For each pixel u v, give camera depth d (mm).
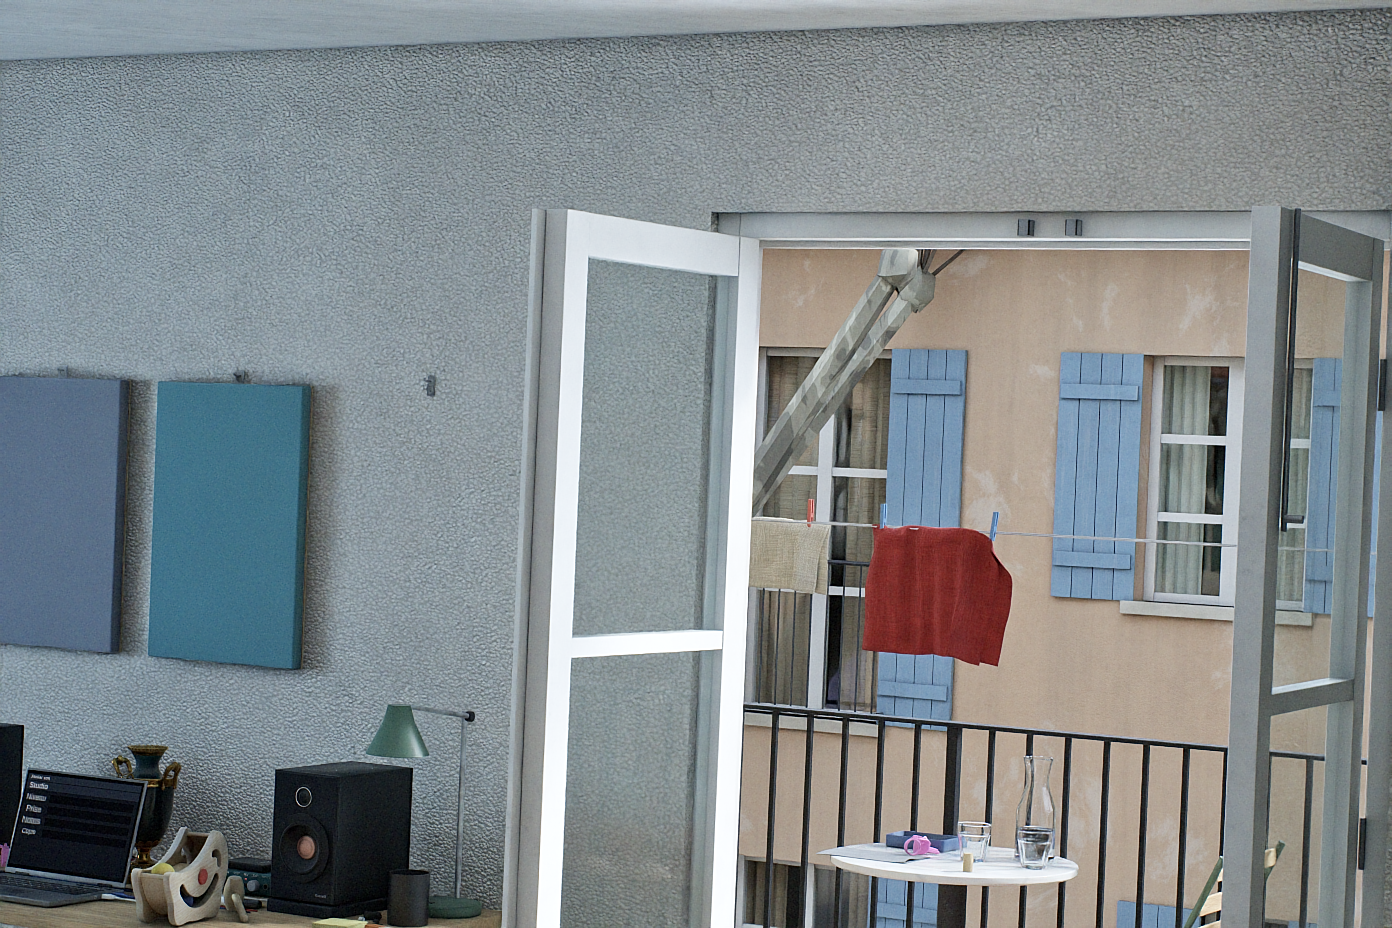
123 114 6613
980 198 5572
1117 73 5439
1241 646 4649
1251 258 4651
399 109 6239
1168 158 5388
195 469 6446
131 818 6016
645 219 5935
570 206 6024
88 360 6652
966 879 6946
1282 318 4663
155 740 6538
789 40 5779
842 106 5719
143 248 6578
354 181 6294
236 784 6425
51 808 6122
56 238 6704
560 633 5315
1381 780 5203
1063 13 5417
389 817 5953
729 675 5793
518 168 6088
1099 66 5457
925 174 5629
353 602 6277
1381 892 5199
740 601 5816
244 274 6436
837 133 5724
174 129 6539
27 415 6688
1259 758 4650
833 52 5731
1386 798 5198
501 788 6084
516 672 5295
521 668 5303
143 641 6560
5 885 5969
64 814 6101
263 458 6354
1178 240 5443
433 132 6195
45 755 6696
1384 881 5197
